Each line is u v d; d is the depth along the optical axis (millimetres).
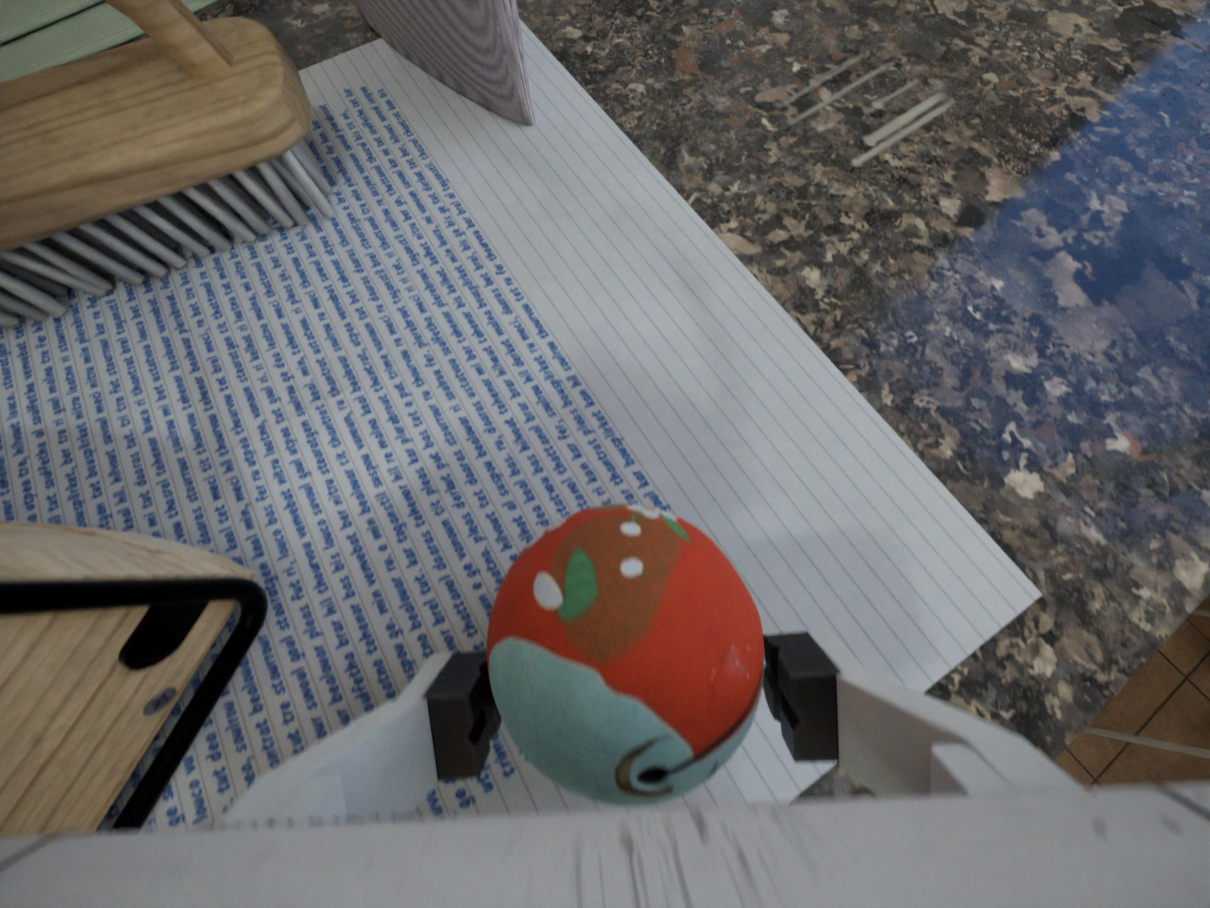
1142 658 115
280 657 119
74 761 91
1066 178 168
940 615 119
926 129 178
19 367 152
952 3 204
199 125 129
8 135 128
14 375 151
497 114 187
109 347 153
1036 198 165
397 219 169
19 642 75
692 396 142
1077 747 856
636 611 66
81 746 91
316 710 115
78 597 76
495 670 74
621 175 174
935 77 188
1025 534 125
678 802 107
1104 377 141
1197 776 836
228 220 156
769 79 190
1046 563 123
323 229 168
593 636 65
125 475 138
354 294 158
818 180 171
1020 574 122
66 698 85
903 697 66
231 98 131
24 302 151
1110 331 146
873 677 72
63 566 80
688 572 73
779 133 179
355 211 171
